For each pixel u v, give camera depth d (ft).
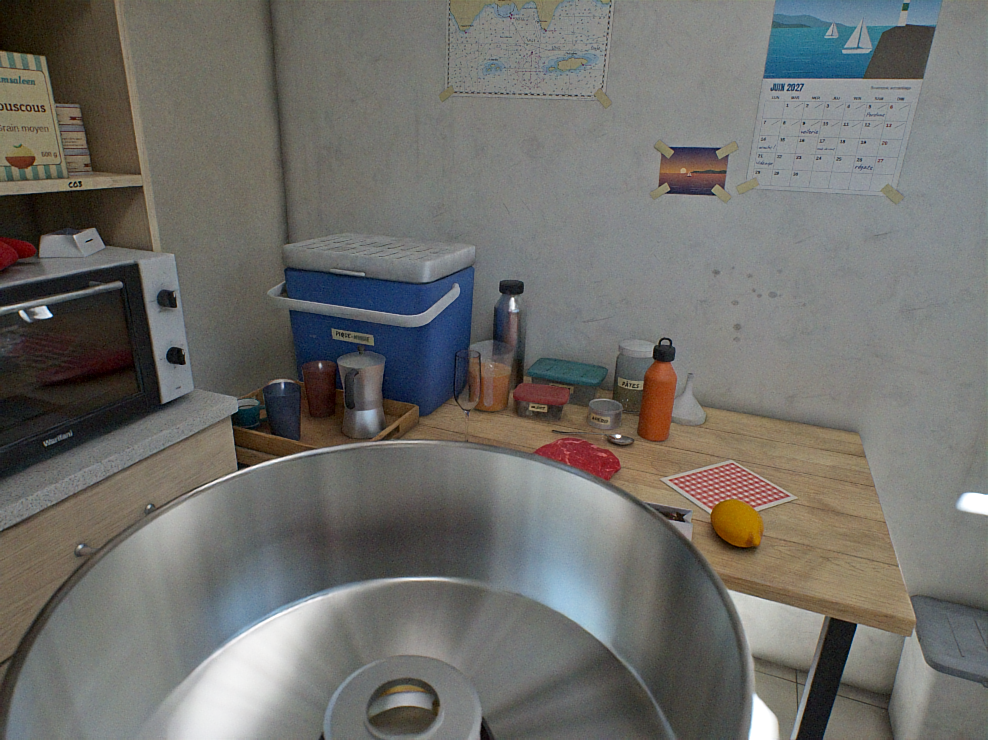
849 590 3.242
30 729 1.331
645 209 5.105
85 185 3.384
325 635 2.221
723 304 5.116
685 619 1.805
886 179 4.431
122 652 1.761
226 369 6.008
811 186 4.616
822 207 4.636
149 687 1.882
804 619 5.730
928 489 4.984
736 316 5.108
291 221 6.429
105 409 3.476
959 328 4.557
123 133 3.634
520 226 5.543
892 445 4.979
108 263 3.414
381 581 2.481
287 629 2.241
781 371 5.114
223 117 5.484
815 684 3.498
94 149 3.757
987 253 4.352
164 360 3.780
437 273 4.727
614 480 4.212
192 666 2.050
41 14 3.580
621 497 2.036
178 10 4.909
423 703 1.917
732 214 4.877
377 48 5.508
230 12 5.368
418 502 2.402
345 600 2.389
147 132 4.838
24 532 2.986
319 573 2.376
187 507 1.941
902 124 4.296
